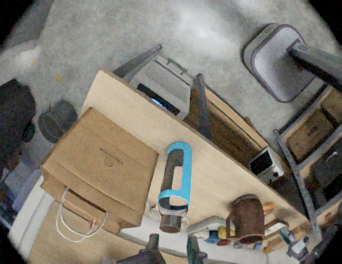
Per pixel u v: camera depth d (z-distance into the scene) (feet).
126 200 1.146
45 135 4.391
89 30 3.413
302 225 2.549
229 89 3.984
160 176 1.907
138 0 2.948
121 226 1.306
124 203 1.122
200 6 2.925
